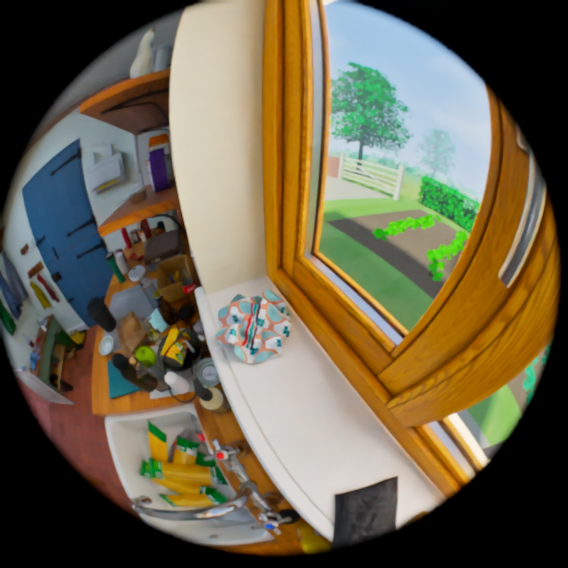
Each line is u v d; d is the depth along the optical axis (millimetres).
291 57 127
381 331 210
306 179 253
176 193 386
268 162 292
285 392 259
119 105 158
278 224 350
